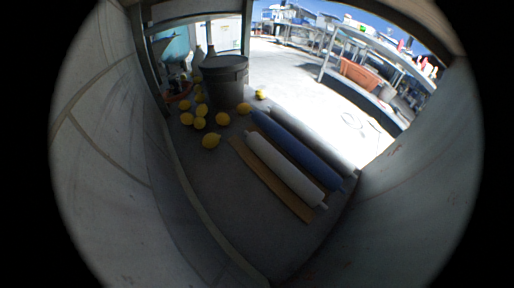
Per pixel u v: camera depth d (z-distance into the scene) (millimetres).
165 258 68
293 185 361
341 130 927
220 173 407
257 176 418
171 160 397
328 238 280
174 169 374
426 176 90
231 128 541
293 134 541
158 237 88
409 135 214
